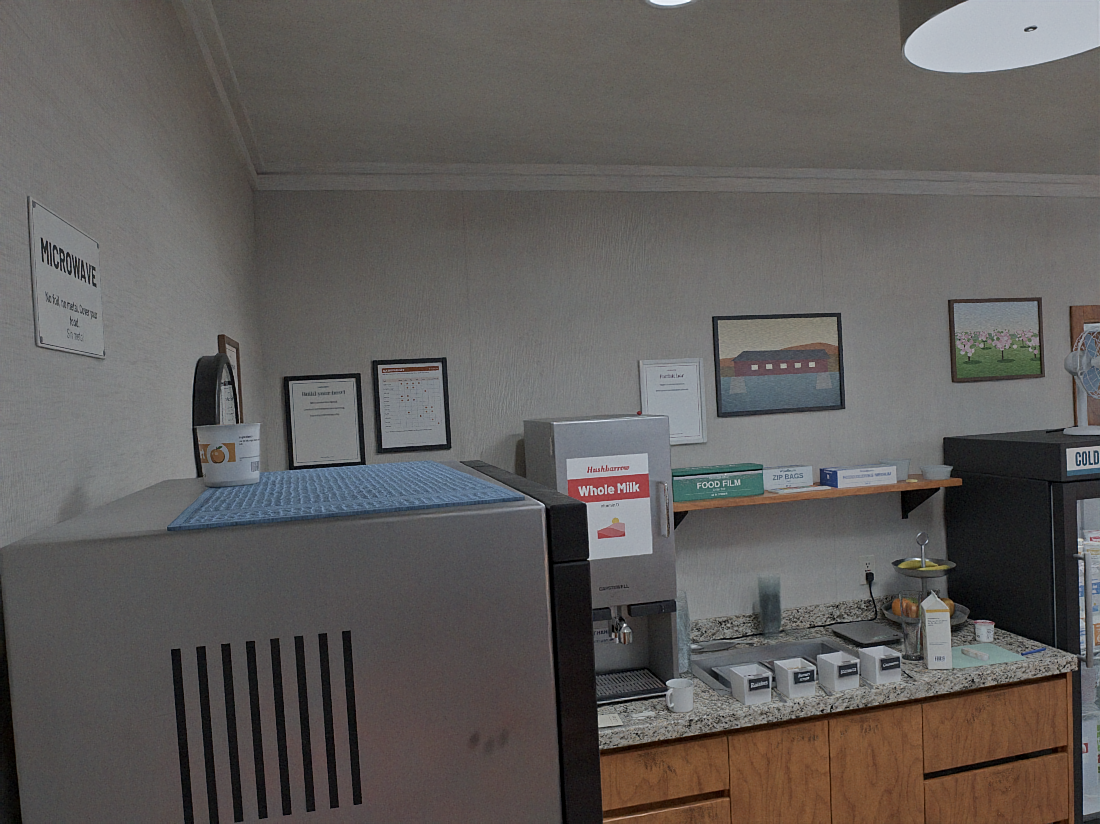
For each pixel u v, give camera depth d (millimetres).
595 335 3007
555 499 649
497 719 608
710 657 2902
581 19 1792
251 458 854
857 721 2527
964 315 3356
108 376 941
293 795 576
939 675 2596
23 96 717
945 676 2584
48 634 539
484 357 2915
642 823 2370
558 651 619
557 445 2443
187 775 559
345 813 584
